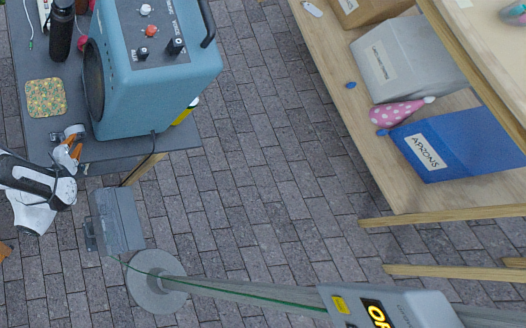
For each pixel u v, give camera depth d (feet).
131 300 5.560
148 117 3.335
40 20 4.307
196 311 5.532
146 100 2.951
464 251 5.906
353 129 5.800
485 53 4.296
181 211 6.014
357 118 5.859
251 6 7.370
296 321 5.525
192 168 6.264
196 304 5.558
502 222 6.046
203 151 6.369
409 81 5.484
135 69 2.639
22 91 4.077
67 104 4.028
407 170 5.595
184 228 5.923
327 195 6.133
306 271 5.747
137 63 2.656
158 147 3.866
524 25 4.394
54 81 4.106
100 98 3.252
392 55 5.672
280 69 6.905
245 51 7.037
